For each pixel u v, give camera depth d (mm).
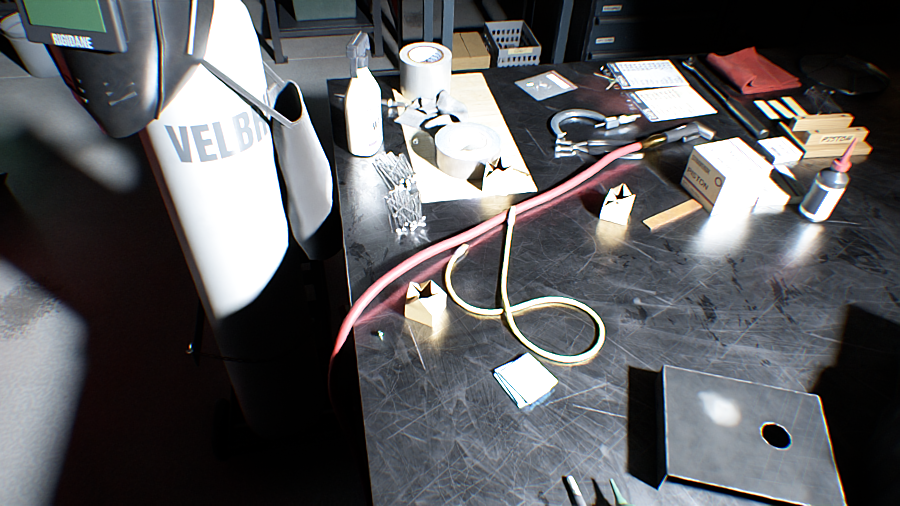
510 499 797
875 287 1092
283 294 1344
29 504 1648
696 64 1683
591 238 1162
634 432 872
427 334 986
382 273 1080
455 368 941
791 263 1130
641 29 2792
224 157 1053
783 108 1528
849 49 1779
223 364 1988
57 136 2872
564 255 1127
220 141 1030
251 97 1004
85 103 835
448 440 854
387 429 863
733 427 831
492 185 1234
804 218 1224
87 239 2384
